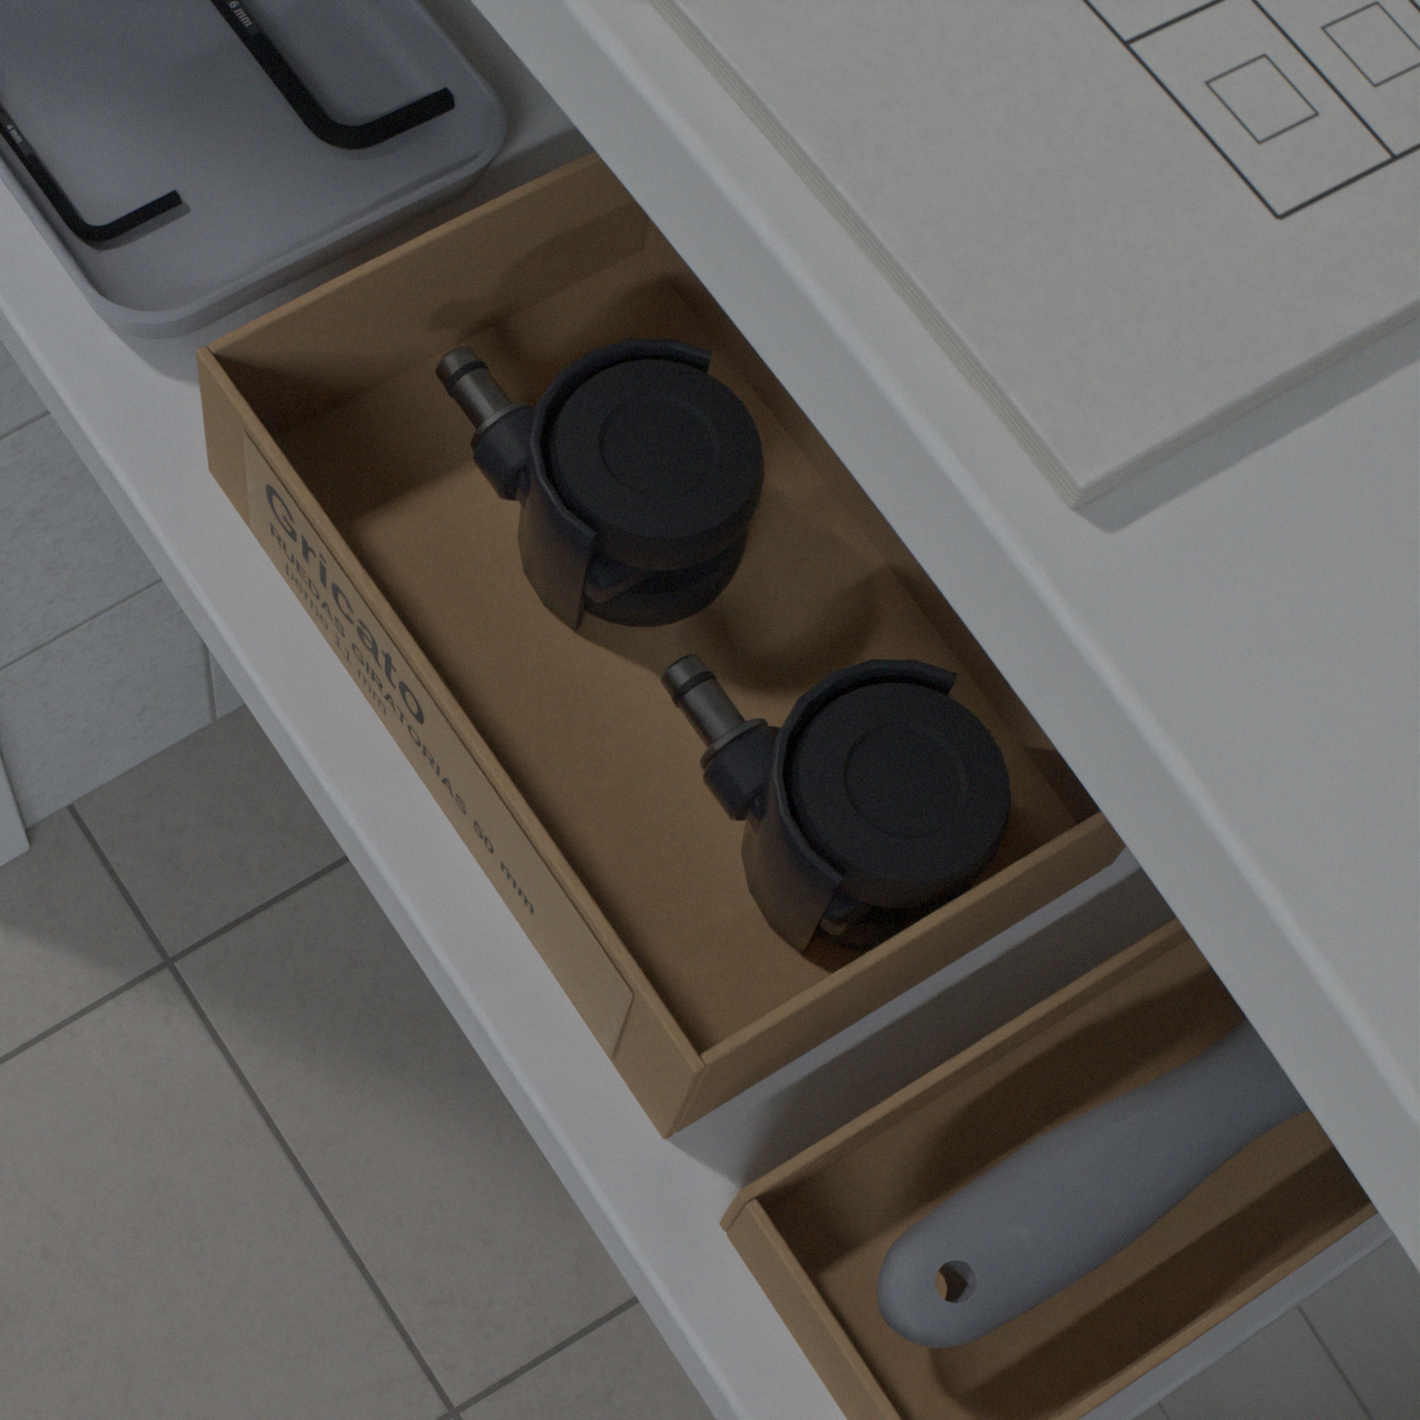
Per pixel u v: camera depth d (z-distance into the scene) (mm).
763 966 570
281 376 574
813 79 198
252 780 1437
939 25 200
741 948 571
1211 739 189
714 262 210
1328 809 188
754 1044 519
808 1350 548
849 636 589
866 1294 554
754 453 548
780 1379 552
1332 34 201
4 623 1196
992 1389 549
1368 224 196
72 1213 1380
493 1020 570
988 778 531
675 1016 567
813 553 594
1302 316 194
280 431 598
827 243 199
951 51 199
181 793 1435
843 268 198
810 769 531
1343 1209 559
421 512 595
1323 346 193
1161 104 198
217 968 1412
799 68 198
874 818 529
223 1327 1366
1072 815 579
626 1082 565
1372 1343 920
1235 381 192
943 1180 559
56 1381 1359
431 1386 1360
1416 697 190
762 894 564
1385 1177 192
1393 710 190
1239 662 191
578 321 608
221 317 603
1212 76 199
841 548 594
